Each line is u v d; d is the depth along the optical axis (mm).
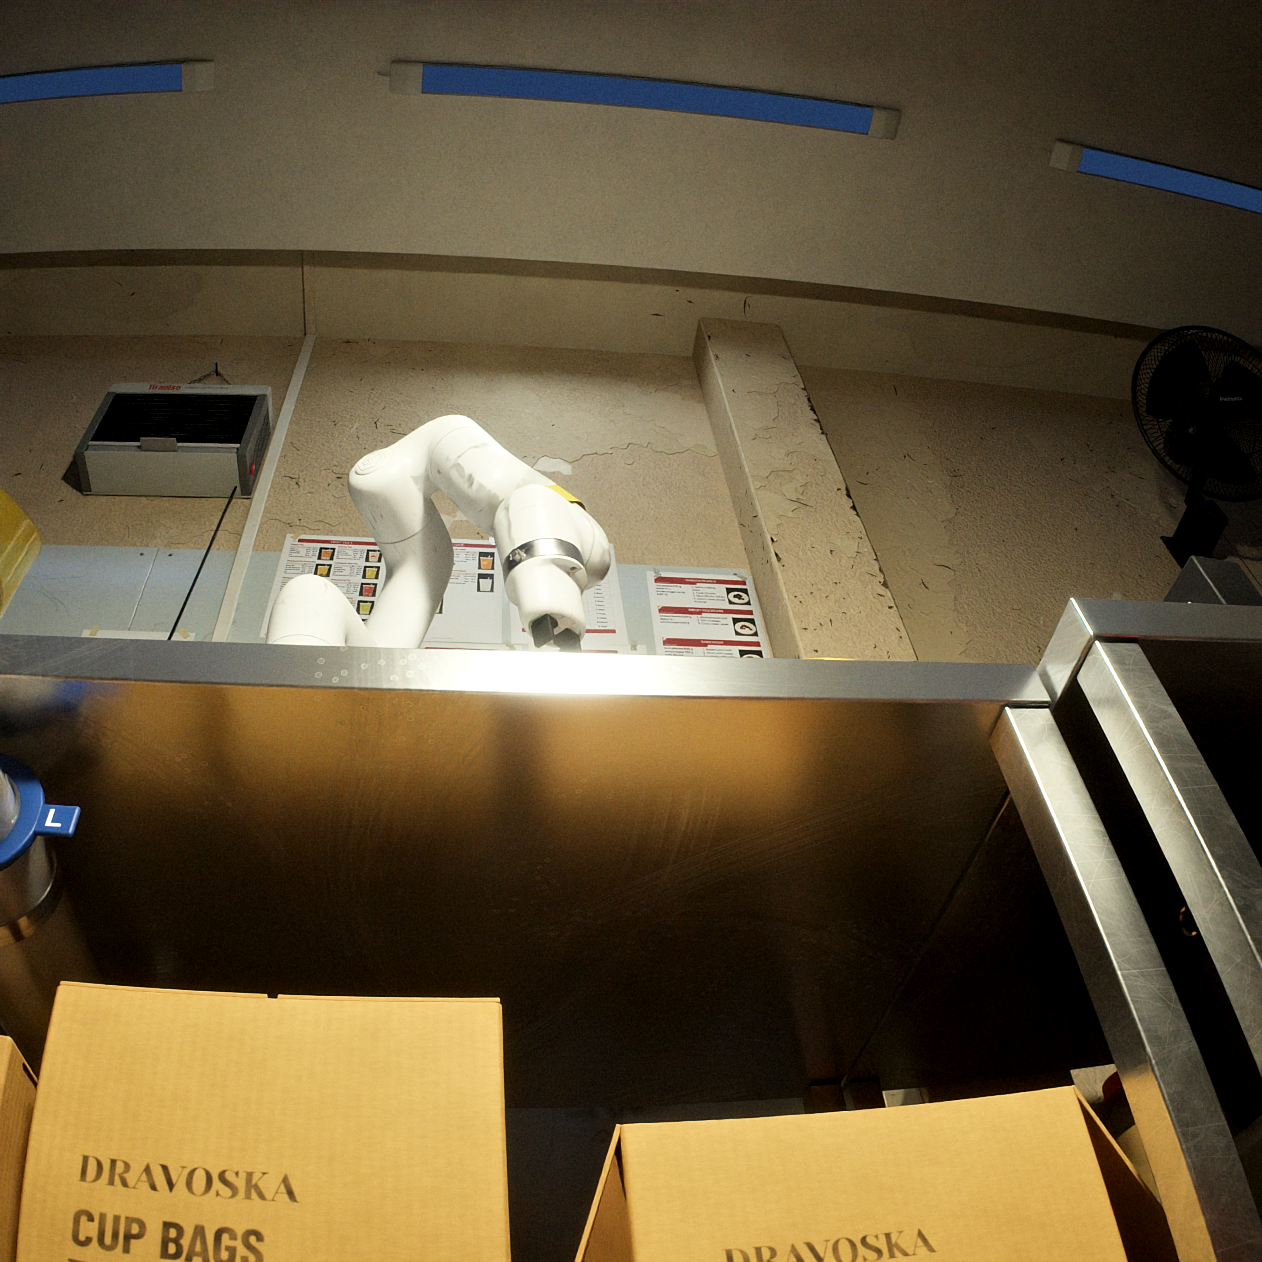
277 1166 519
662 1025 1106
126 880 872
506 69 2300
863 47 2340
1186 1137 558
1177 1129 562
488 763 811
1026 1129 627
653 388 2797
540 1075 1162
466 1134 549
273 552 2114
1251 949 584
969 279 2764
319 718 764
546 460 2485
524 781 828
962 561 2396
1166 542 2570
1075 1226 577
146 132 2284
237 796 811
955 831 929
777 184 2555
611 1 2228
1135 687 750
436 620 2025
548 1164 1289
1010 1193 593
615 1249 613
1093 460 2843
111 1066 544
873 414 2849
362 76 2278
